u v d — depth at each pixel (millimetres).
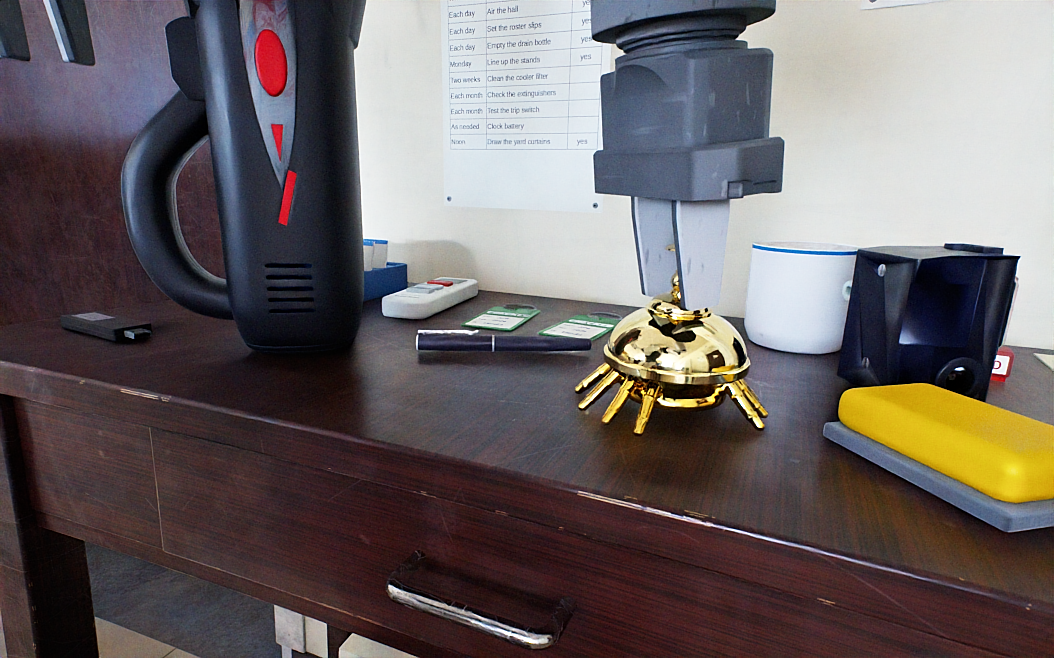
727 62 271
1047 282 547
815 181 598
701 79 269
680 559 253
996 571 222
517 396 376
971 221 558
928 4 539
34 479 482
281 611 1043
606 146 340
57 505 477
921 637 246
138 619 1264
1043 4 513
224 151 398
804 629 263
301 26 388
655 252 352
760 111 285
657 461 294
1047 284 548
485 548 322
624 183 326
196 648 1189
